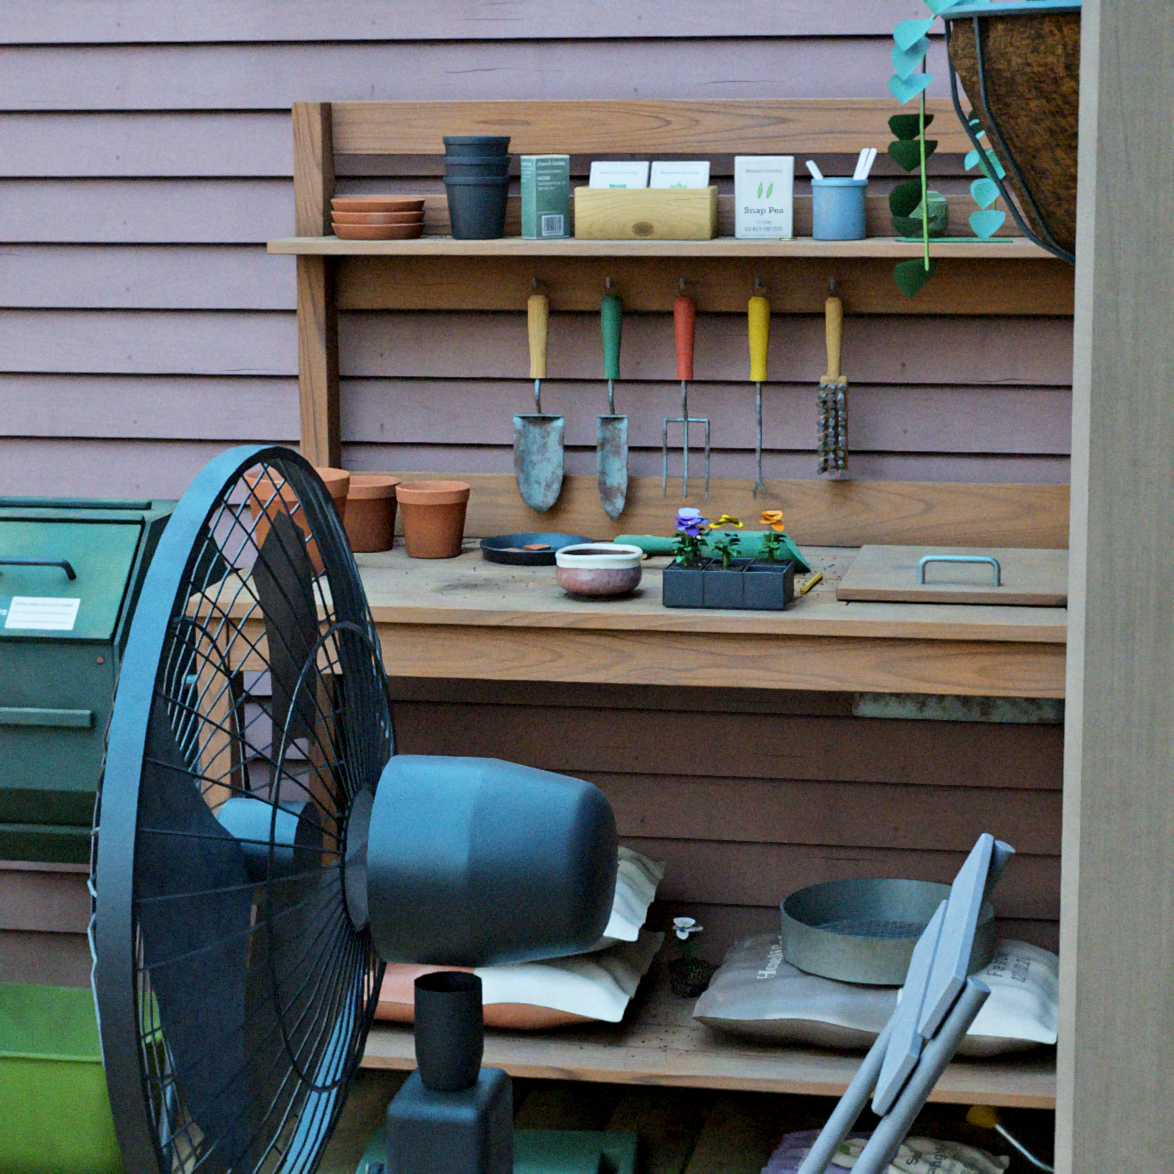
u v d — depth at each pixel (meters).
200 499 1.490
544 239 4.157
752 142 4.172
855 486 4.231
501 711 4.465
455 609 3.787
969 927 2.381
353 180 4.364
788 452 4.308
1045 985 3.990
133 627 1.424
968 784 4.329
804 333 4.268
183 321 4.454
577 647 3.779
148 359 4.466
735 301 4.212
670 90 4.237
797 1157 4.032
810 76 4.196
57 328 4.494
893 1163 3.996
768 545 3.814
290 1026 1.681
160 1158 1.435
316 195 4.260
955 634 3.664
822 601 3.811
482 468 4.399
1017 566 3.955
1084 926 0.994
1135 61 0.940
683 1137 4.297
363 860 1.754
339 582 1.766
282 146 4.369
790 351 4.273
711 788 4.420
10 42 4.417
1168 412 0.957
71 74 4.415
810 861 4.409
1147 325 0.954
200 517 1.476
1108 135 0.945
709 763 4.405
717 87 4.223
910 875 4.380
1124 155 0.946
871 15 4.162
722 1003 3.942
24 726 3.893
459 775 1.557
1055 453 4.231
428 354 4.380
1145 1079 0.999
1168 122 0.941
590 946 1.564
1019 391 4.224
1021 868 4.347
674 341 4.306
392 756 1.690
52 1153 4.127
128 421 4.491
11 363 4.510
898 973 3.895
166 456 4.496
